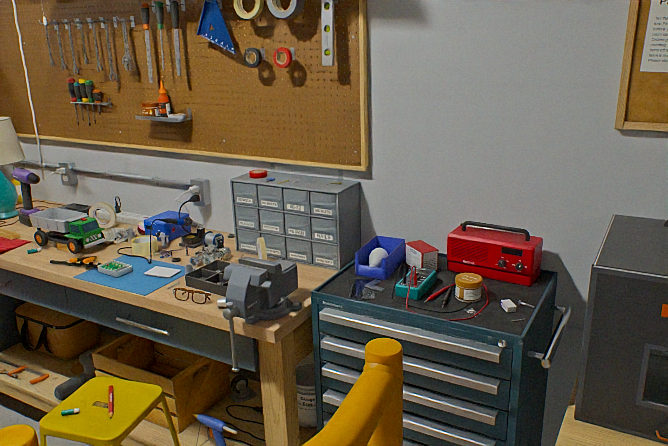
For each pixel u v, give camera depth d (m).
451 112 1.893
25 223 2.680
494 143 1.854
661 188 1.661
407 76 1.930
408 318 1.631
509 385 1.538
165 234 2.400
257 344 1.890
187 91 2.373
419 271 1.821
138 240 2.340
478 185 1.920
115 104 2.596
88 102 2.648
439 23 1.829
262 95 2.201
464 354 1.538
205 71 2.299
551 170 1.793
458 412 1.599
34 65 2.786
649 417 1.406
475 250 1.841
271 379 1.859
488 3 1.742
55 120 2.828
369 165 2.095
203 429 2.360
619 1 1.579
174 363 2.723
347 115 2.051
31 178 2.553
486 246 1.818
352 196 2.094
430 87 1.903
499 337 1.511
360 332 1.726
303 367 2.415
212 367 2.462
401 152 2.019
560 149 1.763
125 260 2.239
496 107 1.819
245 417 2.425
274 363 1.831
